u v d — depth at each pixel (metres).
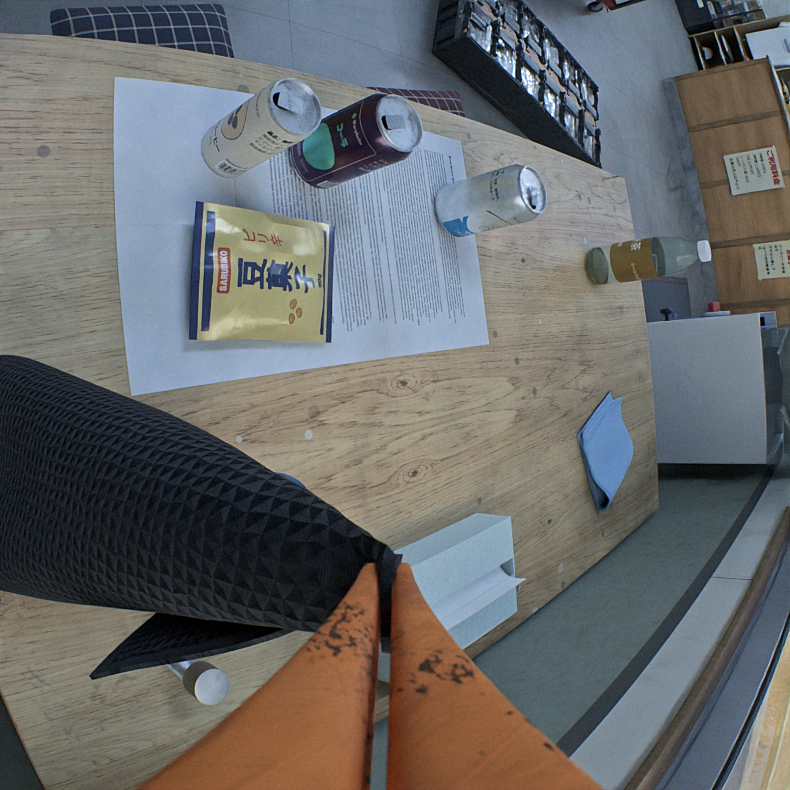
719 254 3.843
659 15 4.213
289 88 0.420
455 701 0.059
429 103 1.071
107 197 0.417
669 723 0.516
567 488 0.895
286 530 0.141
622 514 1.050
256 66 0.514
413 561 0.589
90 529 0.186
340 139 0.493
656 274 0.891
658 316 3.178
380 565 0.116
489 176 0.631
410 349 0.654
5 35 0.336
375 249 0.622
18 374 0.272
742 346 1.228
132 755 0.403
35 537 0.210
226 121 0.445
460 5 1.795
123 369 0.429
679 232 3.642
